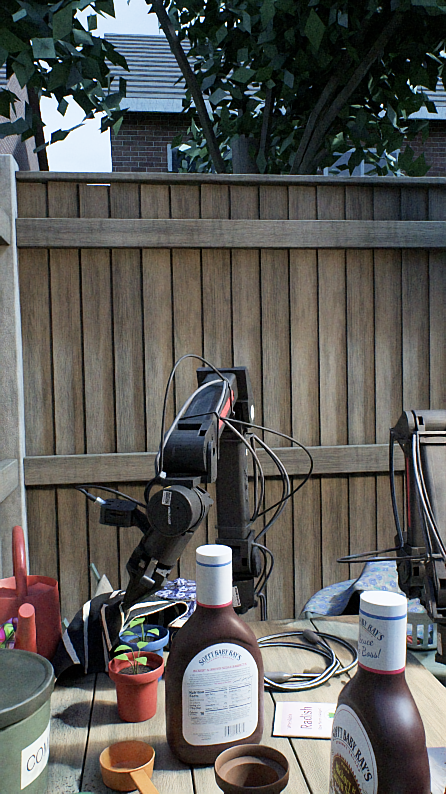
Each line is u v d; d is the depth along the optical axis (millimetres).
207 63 5799
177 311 1894
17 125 4715
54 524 1884
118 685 854
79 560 1894
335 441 1970
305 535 1969
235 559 1198
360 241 1911
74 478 1839
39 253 1847
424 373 1998
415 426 1123
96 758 773
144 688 848
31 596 961
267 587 1958
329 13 5415
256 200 1917
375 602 580
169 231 1844
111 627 951
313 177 1905
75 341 1869
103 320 1876
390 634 575
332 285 1950
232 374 1124
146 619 1008
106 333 1879
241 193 1906
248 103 6524
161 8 5352
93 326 1870
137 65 11149
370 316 1971
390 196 1962
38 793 695
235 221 1865
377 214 1954
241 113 6482
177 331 1897
